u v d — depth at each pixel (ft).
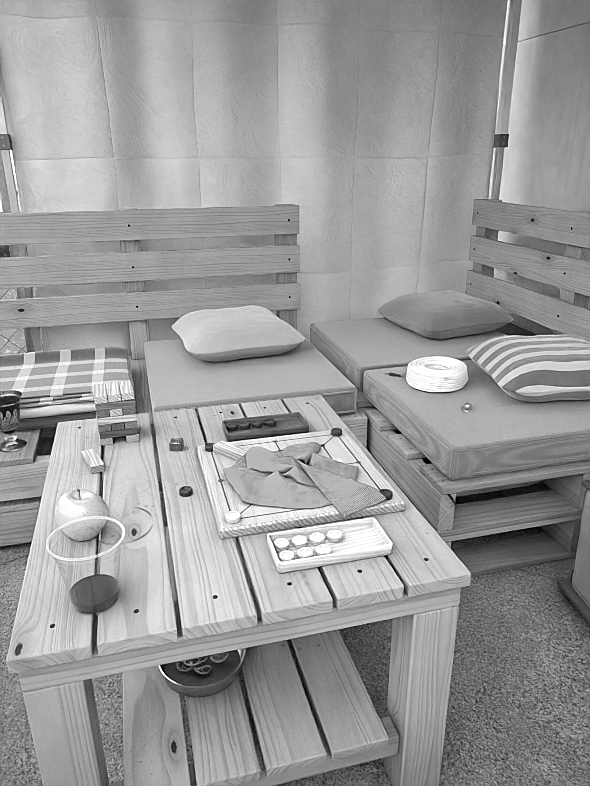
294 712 3.241
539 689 3.970
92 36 6.632
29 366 6.443
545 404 5.382
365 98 7.689
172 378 6.064
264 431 4.095
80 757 2.622
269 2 7.088
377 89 7.732
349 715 3.222
